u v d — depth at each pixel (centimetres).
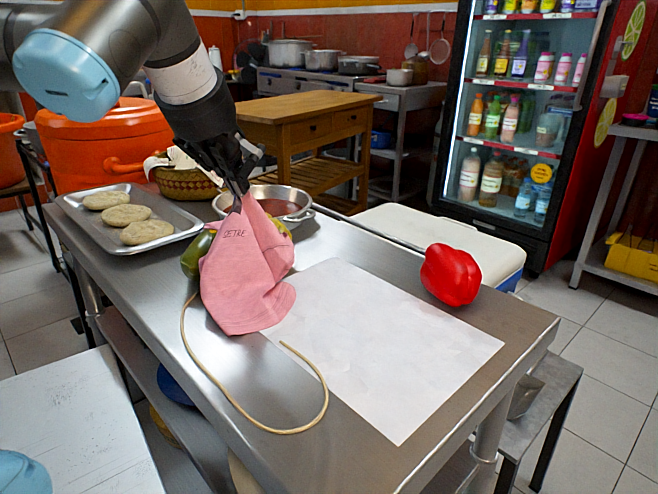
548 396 95.6
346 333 52.2
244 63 385.7
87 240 74.3
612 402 153.3
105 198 87.1
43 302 203.3
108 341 93.4
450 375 46.1
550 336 55.0
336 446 38.0
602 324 194.8
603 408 150.8
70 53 27.3
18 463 25.0
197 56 39.4
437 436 39.1
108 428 48.5
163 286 61.3
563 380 100.1
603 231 254.1
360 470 35.9
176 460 103.7
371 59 300.2
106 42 29.2
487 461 66.4
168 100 41.6
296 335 51.7
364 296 59.7
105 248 67.1
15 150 225.4
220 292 55.5
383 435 39.1
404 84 265.9
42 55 26.7
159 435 110.0
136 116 105.4
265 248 57.8
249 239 56.3
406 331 52.8
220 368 46.5
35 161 181.3
